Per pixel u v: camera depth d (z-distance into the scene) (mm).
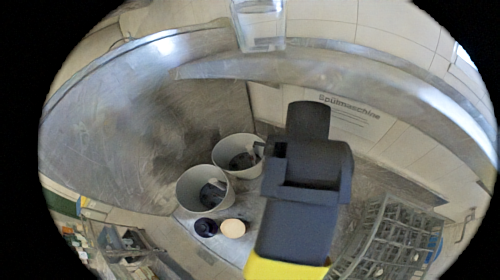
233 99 475
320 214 71
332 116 406
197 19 235
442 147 186
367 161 445
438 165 225
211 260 826
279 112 546
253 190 530
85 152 112
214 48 267
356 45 169
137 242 647
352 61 89
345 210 433
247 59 96
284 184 94
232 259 329
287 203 77
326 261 58
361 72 60
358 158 465
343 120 392
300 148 91
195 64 131
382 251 212
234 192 508
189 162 450
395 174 388
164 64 195
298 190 77
